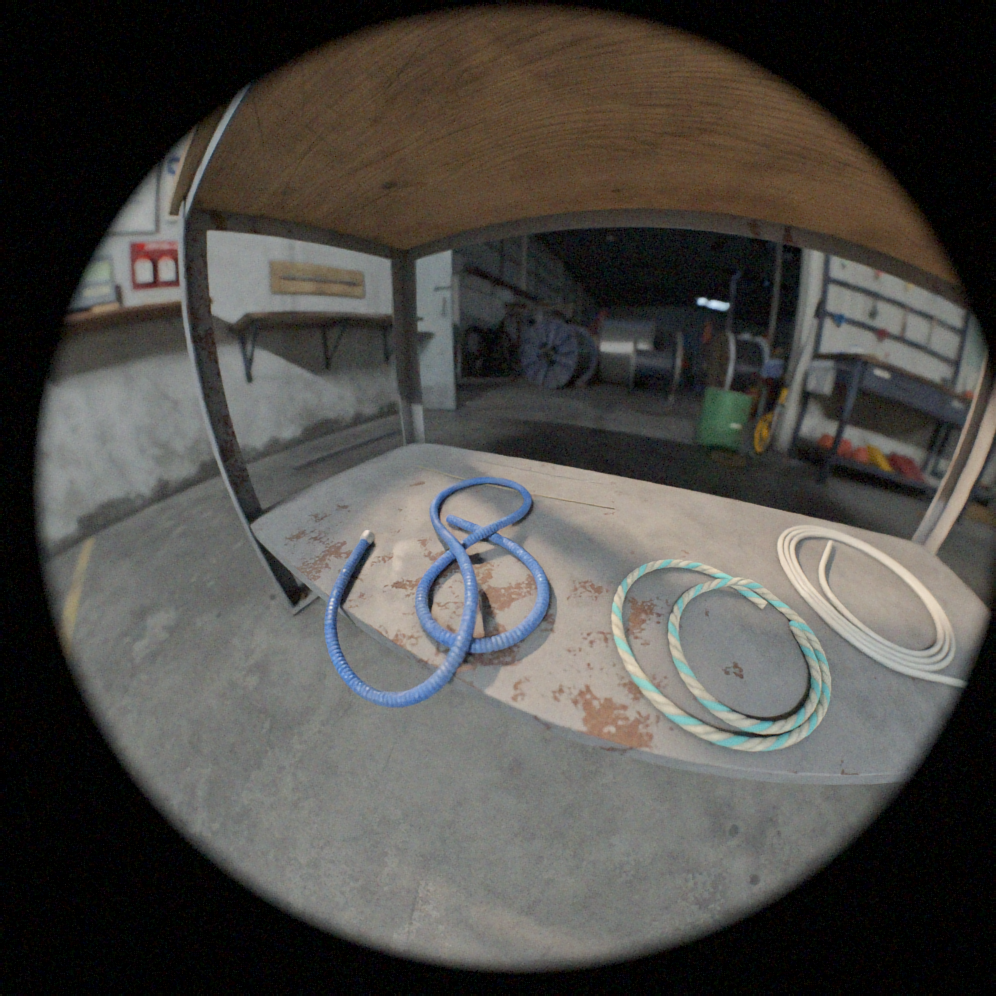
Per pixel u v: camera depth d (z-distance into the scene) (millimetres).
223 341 1019
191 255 206
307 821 174
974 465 187
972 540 532
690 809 210
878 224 147
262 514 435
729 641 236
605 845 189
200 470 1064
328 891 104
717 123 136
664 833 190
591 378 5581
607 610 291
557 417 2359
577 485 584
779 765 115
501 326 6768
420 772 273
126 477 677
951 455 884
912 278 176
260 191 211
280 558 353
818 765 102
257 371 1267
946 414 634
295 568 322
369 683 390
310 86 85
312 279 1359
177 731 195
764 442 2071
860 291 954
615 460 1422
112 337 475
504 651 245
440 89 132
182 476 968
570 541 409
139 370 647
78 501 449
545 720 186
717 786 229
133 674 226
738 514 477
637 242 8752
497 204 404
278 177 200
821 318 1185
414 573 337
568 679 218
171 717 207
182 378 868
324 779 233
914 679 116
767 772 115
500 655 241
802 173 150
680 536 417
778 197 217
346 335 1786
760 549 374
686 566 343
